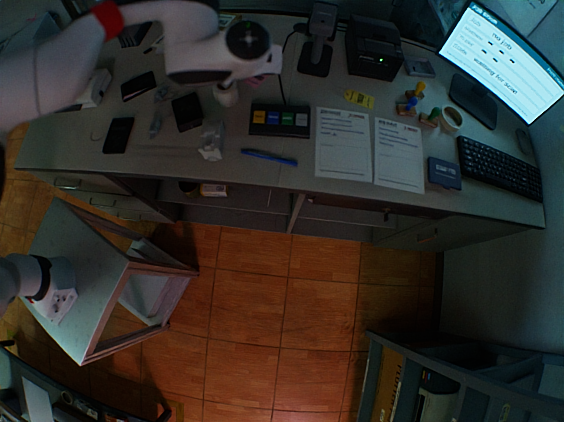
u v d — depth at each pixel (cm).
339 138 69.3
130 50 75.8
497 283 95.6
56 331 60.5
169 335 138.7
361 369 138.3
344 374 137.5
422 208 67.6
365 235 145.9
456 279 129.4
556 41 48.9
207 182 67.2
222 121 63.2
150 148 67.0
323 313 145.4
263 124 67.6
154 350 136.0
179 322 140.8
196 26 34.0
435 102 74.7
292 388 134.8
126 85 69.5
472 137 72.6
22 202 151.1
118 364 131.9
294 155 67.8
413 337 131.9
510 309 83.3
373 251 154.2
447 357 92.3
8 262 40.1
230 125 69.1
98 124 68.5
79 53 23.3
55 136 67.4
